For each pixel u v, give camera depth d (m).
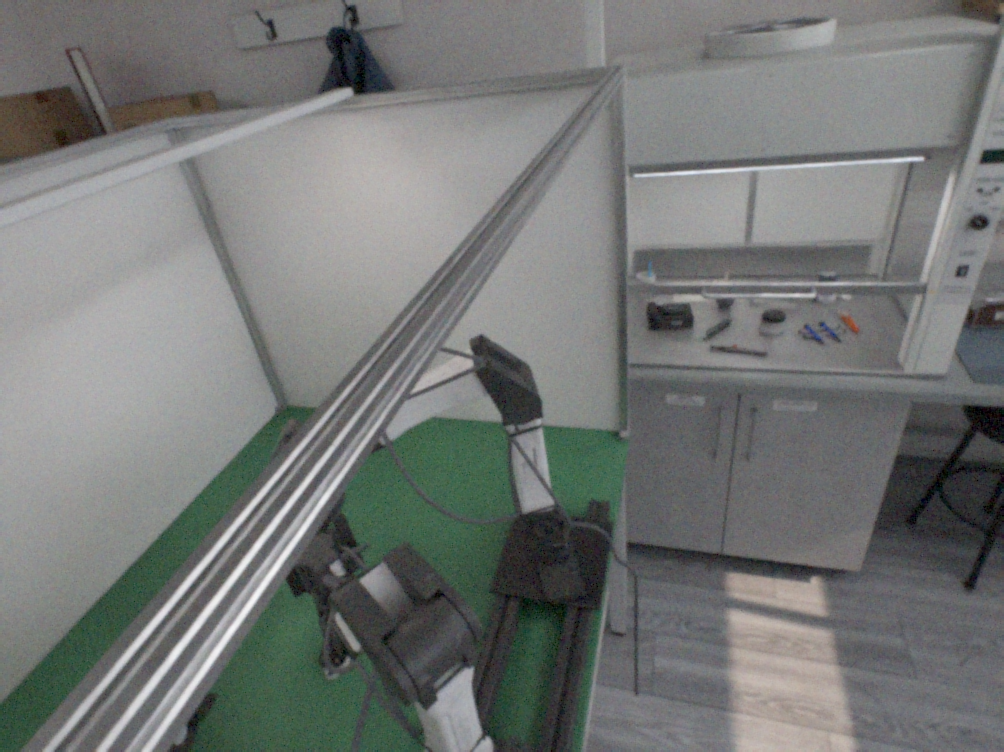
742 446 1.627
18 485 1.047
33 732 0.980
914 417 2.195
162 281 1.315
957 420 2.155
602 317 1.267
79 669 1.071
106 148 1.154
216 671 0.156
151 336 1.294
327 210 1.320
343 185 1.273
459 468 1.390
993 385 1.352
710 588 1.884
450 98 1.105
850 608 1.763
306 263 1.420
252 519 0.185
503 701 0.916
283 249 1.416
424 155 1.182
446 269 0.327
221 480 1.476
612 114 1.039
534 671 0.950
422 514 1.280
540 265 1.242
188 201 1.372
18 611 1.057
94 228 1.158
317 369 1.610
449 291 0.301
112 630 1.134
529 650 0.981
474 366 0.794
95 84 2.079
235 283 1.500
